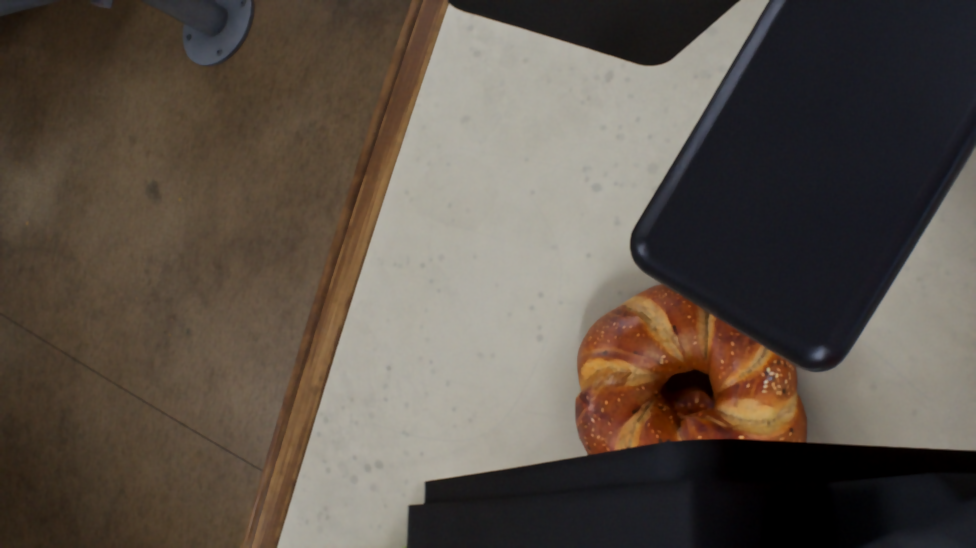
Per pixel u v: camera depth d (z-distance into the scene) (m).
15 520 1.731
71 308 1.724
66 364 1.708
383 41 1.419
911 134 0.146
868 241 0.147
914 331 0.330
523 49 0.435
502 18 0.083
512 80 0.436
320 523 0.455
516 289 0.418
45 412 1.724
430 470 0.427
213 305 1.521
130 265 1.649
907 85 0.148
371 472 0.443
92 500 1.616
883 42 0.150
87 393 1.663
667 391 0.376
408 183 0.457
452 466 0.421
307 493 0.461
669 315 0.348
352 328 0.462
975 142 0.144
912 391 0.328
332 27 1.479
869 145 0.149
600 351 0.359
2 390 1.811
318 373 0.469
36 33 1.946
